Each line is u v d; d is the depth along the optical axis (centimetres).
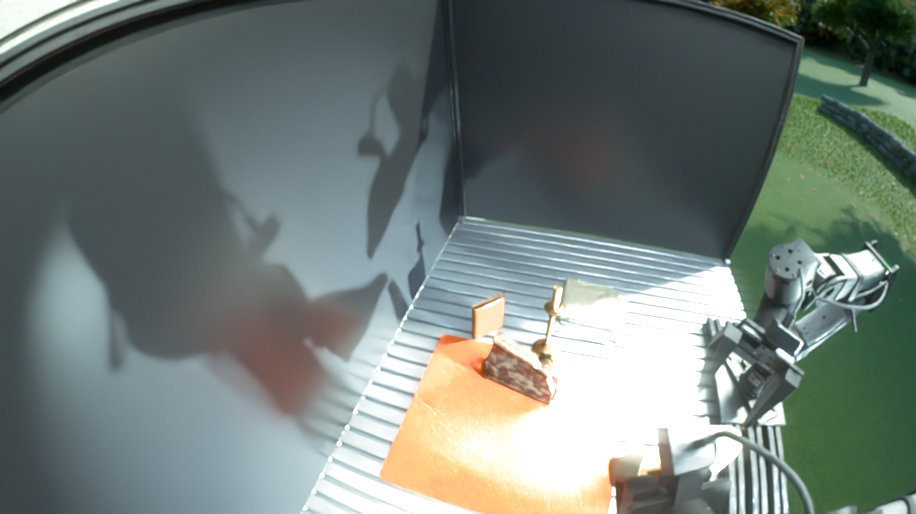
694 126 69.6
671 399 59.6
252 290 36.1
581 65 71.0
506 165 97.3
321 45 37.8
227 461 32.2
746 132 63.8
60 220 13.3
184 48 20.3
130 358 20.6
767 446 43.3
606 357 70.0
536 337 75.9
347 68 44.5
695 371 63.8
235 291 33.5
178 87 21.3
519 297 85.7
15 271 9.6
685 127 70.8
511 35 71.3
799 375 26.9
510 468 53.6
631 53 64.4
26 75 7.1
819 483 71.2
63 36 8.4
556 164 91.8
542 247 100.2
